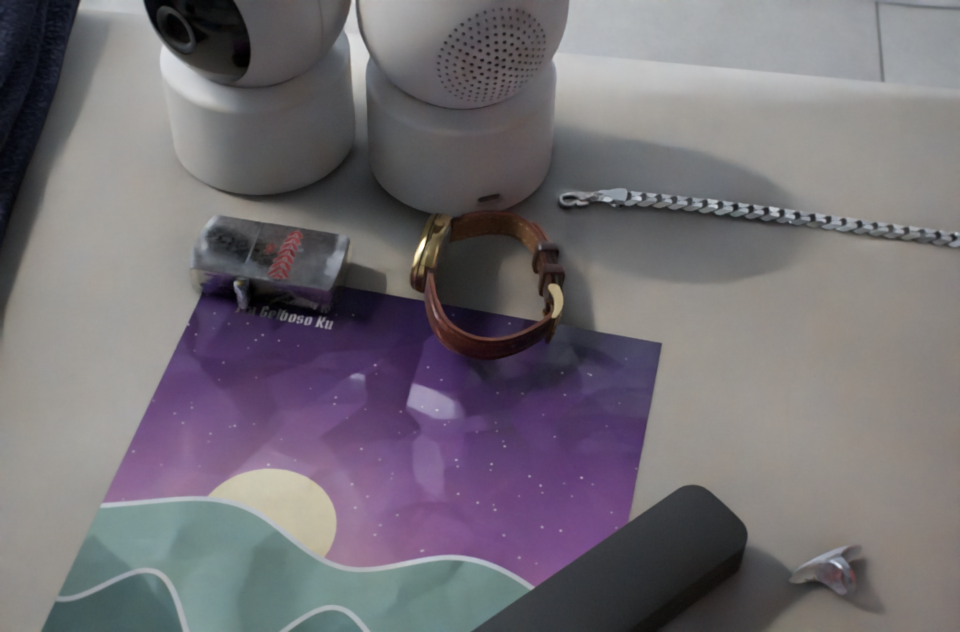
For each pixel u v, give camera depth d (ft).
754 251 1.902
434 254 1.783
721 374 1.767
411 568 1.581
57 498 1.635
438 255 1.793
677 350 1.790
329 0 1.788
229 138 1.883
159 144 2.025
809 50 5.498
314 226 1.920
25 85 2.020
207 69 1.810
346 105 1.950
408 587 1.566
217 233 1.836
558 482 1.658
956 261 1.896
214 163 1.925
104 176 1.976
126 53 2.174
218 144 1.896
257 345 1.784
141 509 1.626
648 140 2.054
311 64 1.850
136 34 2.214
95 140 2.028
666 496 1.572
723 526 1.541
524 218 1.880
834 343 1.801
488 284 1.857
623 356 1.781
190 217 1.928
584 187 1.981
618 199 1.948
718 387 1.753
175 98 1.890
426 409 1.723
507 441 1.695
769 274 1.876
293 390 1.739
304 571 1.577
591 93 2.132
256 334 1.795
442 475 1.662
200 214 1.932
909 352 1.794
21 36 2.056
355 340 1.791
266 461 1.671
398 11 1.727
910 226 1.931
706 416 1.724
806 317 1.829
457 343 1.724
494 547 1.600
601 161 2.020
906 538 1.617
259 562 1.583
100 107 2.079
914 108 2.128
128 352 1.775
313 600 1.554
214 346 1.782
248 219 1.927
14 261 1.871
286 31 1.766
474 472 1.665
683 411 1.729
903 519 1.634
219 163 1.921
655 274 1.873
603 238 1.914
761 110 2.113
